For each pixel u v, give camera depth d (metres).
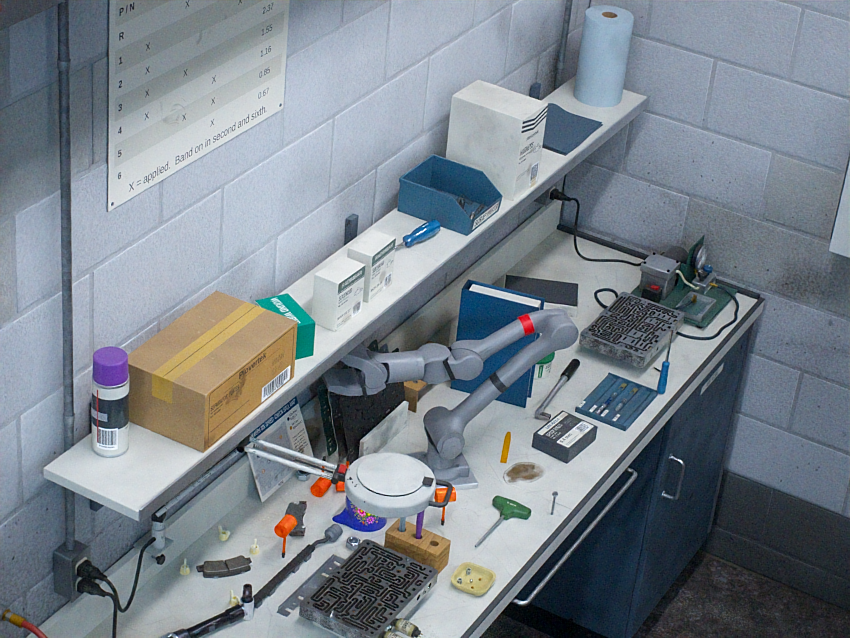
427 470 3.652
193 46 3.409
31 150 3.095
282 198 3.903
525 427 4.486
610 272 5.148
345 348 3.804
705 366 4.776
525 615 5.259
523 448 4.412
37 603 3.586
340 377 4.075
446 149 4.545
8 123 3.017
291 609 3.860
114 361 3.324
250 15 3.545
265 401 3.611
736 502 5.489
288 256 4.012
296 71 3.779
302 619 3.838
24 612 3.561
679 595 5.442
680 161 5.106
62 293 3.279
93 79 3.182
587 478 4.333
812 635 5.342
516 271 5.109
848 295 5.016
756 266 5.122
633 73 5.065
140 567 3.775
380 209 4.331
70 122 3.165
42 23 3.008
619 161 5.204
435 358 4.085
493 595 3.953
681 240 5.213
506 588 3.968
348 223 4.190
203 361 3.476
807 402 5.221
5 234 3.110
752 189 5.029
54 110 3.114
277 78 3.712
